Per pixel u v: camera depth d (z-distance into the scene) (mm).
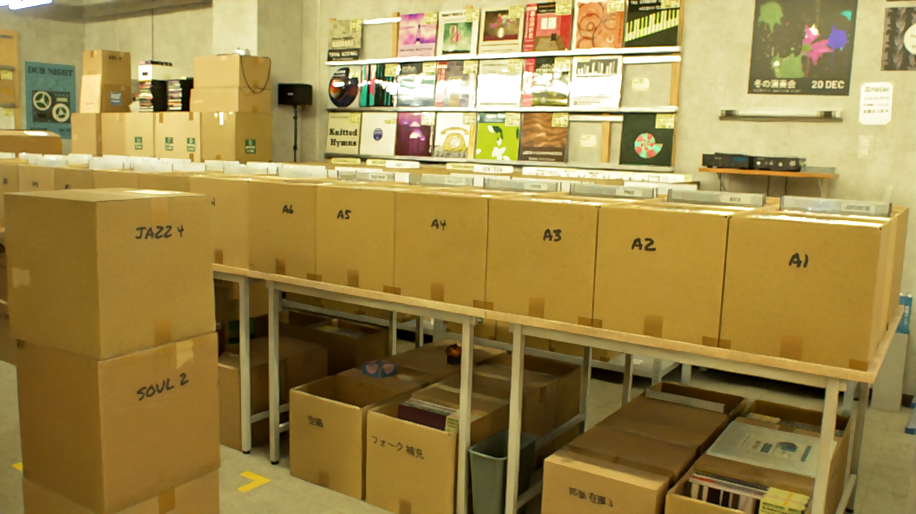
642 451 2327
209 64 5243
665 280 1987
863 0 3792
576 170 4657
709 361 1976
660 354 2048
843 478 2667
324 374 3427
